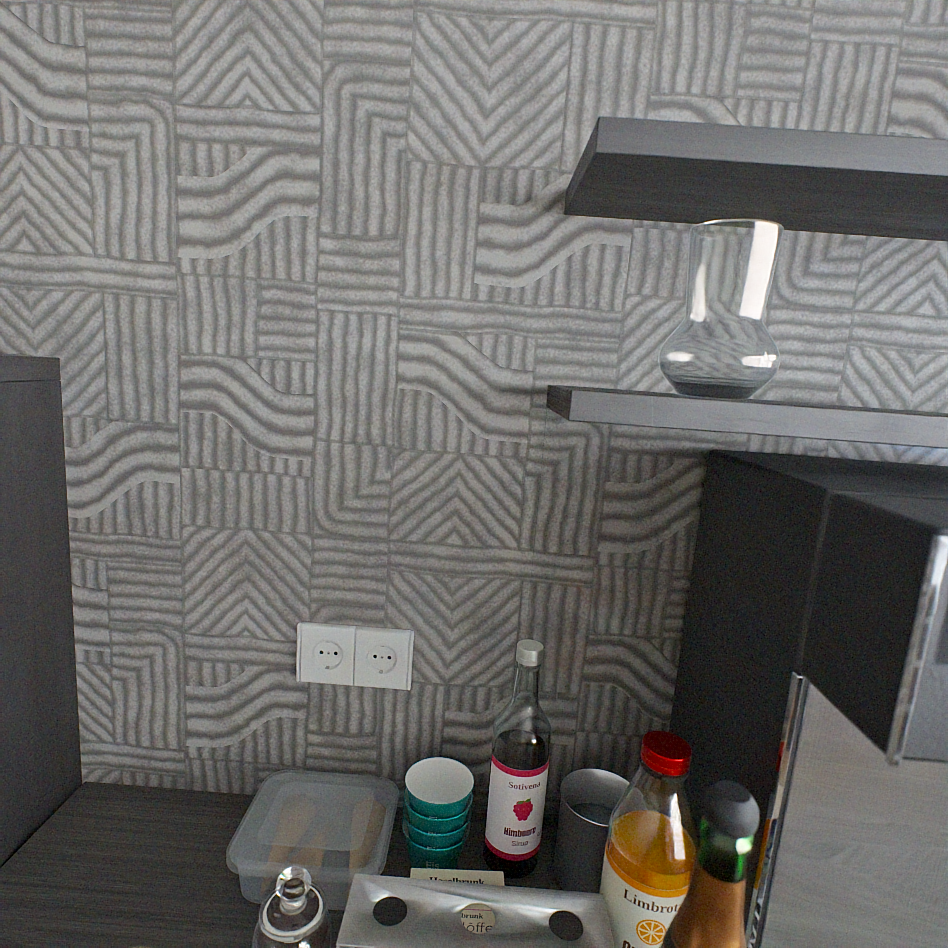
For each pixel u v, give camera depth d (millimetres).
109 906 645
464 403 722
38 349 723
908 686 354
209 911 648
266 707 801
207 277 703
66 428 740
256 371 721
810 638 459
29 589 702
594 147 489
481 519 747
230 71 663
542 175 674
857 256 681
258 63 661
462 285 698
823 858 502
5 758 684
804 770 488
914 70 646
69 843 722
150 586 774
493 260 692
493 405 722
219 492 750
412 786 729
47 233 699
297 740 809
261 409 730
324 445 736
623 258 688
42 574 721
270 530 757
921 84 649
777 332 699
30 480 691
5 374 643
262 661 789
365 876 594
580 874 685
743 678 564
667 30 645
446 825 683
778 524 520
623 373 711
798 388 709
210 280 704
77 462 747
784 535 508
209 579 771
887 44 642
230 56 660
